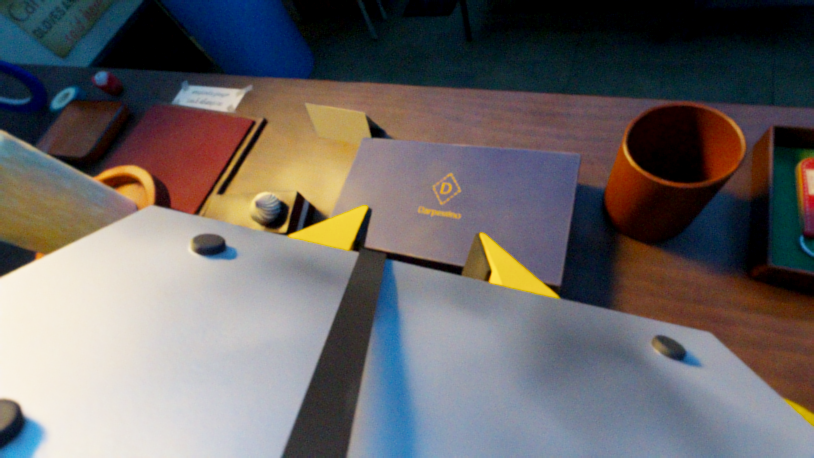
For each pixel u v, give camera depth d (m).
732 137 0.253
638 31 1.556
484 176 0.346
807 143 0.310
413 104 0.473
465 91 0.458
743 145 0.242
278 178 0.485
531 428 0.050
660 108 0.271
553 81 1.570
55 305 0.050
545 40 1.682
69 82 0.786
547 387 0.058
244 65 1.834
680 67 1.426
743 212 0.311
